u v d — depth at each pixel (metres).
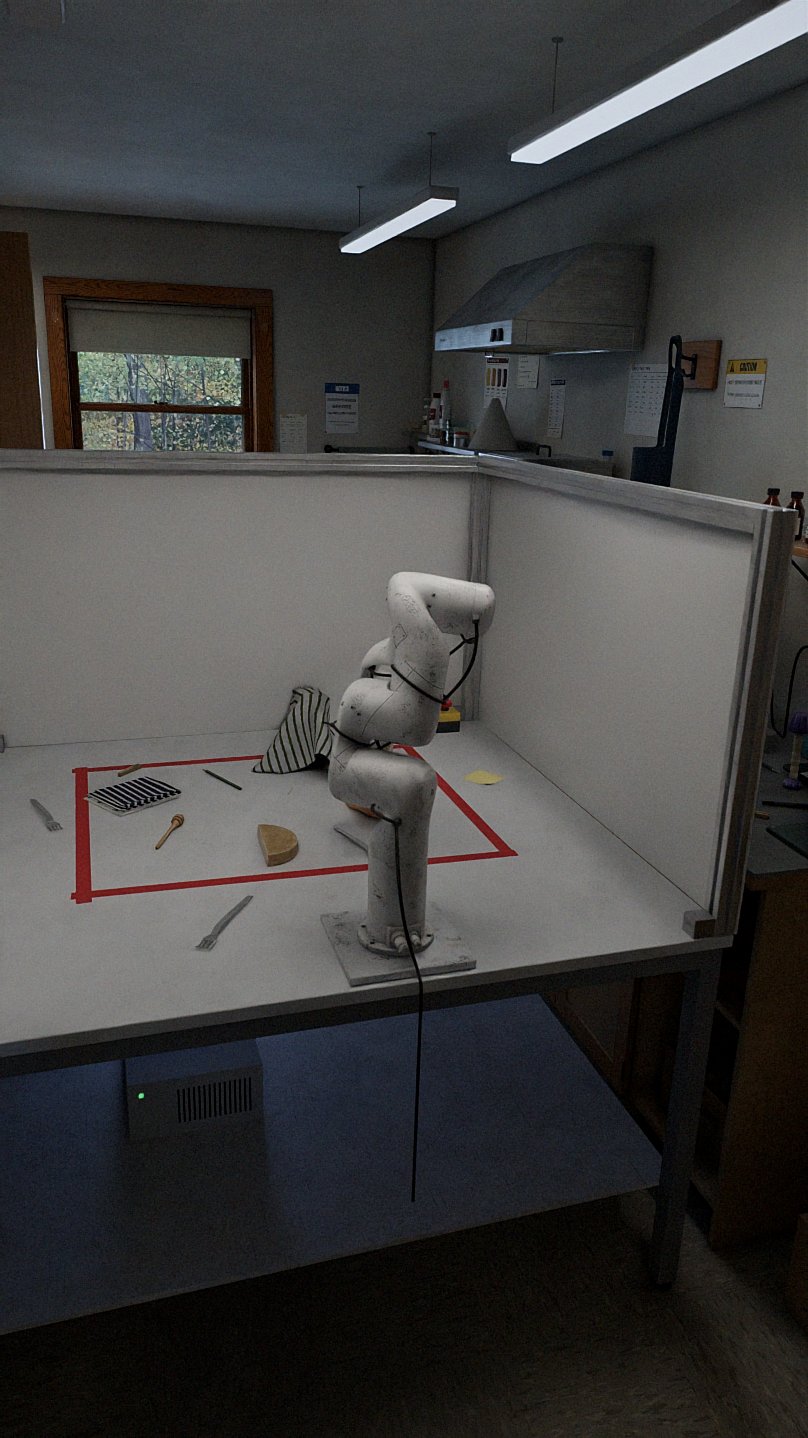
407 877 1.579
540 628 2.398
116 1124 2.026
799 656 2.553
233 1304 1.906
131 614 2.492
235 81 2.557
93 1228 1.775
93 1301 1.634
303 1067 2.215
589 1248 2.058
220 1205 1.834
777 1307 1.938
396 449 5.232
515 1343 1.846
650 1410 1.732
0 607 2.395
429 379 5.255
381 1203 1.851
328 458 2.484
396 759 1.556
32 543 2.374
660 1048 2.354
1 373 2.797
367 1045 2.297
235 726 2.658
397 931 1.598
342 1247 1.753
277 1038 2.311
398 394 5.233
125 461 2.353
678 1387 1.774
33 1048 1.400
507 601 2.576
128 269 4.710
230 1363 1.790
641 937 1.711
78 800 2.194
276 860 1.917
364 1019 1.564
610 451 3.302
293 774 2.384
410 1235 1.782
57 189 4.073
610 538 2.053
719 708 1.731
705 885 1.804
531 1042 2.327
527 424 4.098
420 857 1.583
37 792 2.230
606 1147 2.008
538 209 3.884
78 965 1.574
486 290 3.641
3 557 2.364
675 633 1.846
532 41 2.198
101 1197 1.843
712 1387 1.776
